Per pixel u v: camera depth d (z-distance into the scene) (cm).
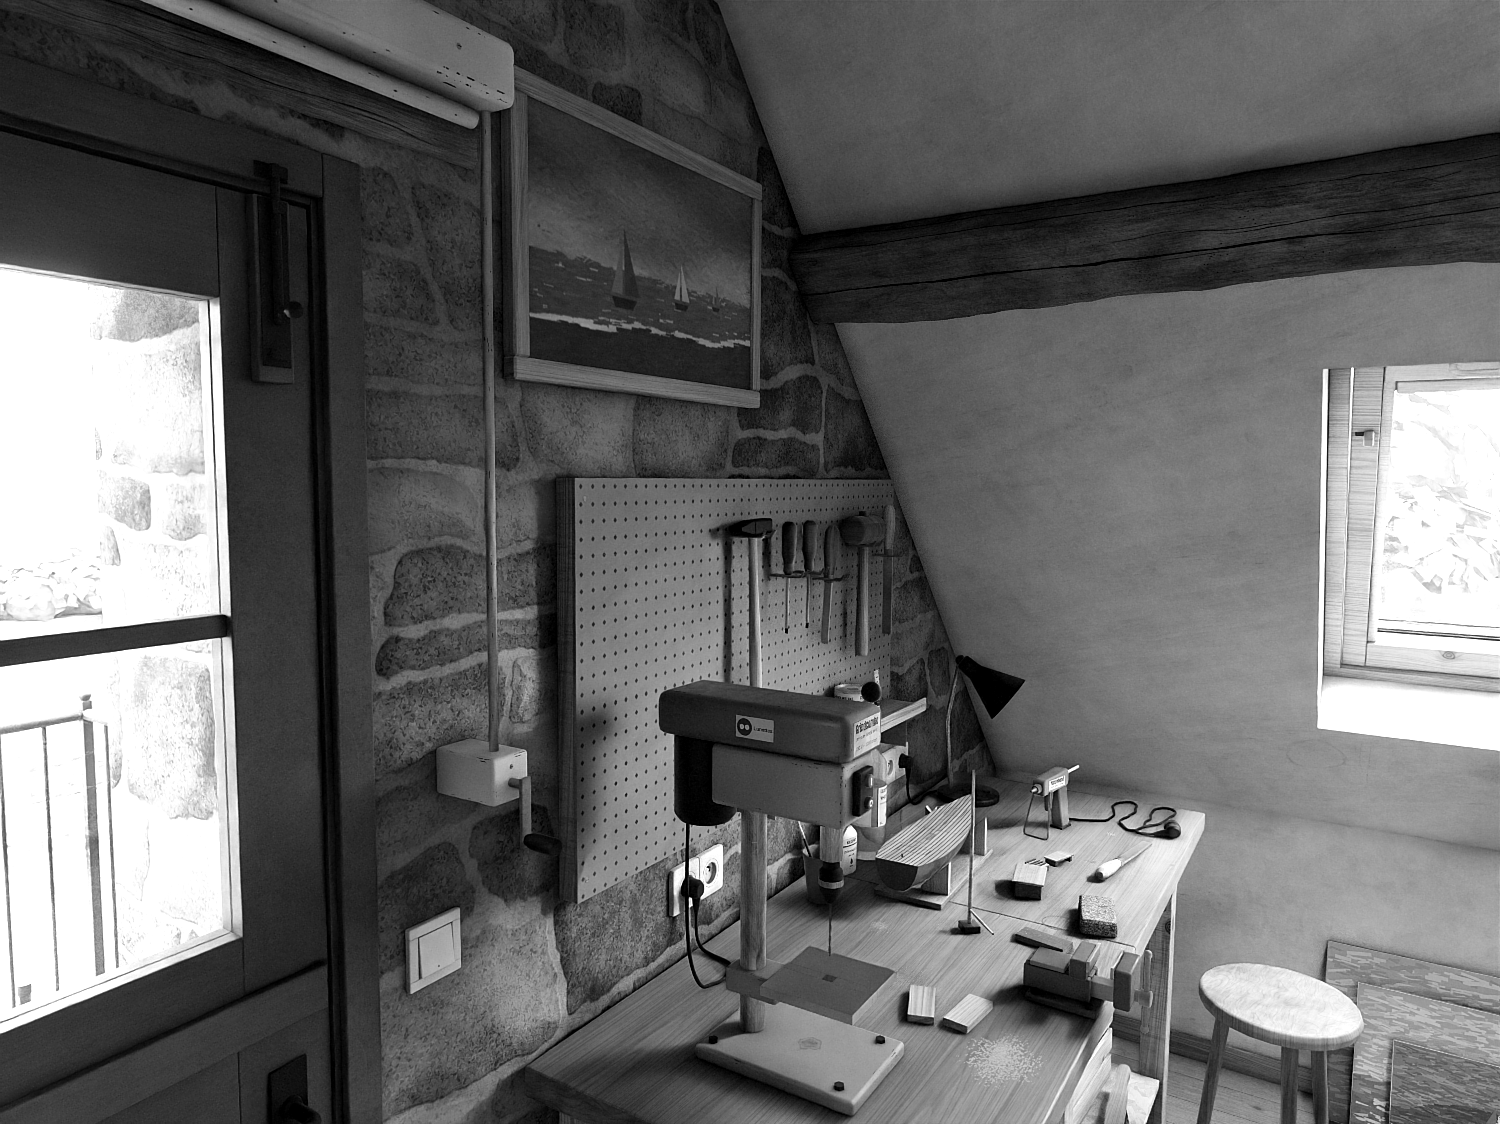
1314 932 276.4
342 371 110.6
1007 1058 142.2
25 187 85.3
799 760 133.4
